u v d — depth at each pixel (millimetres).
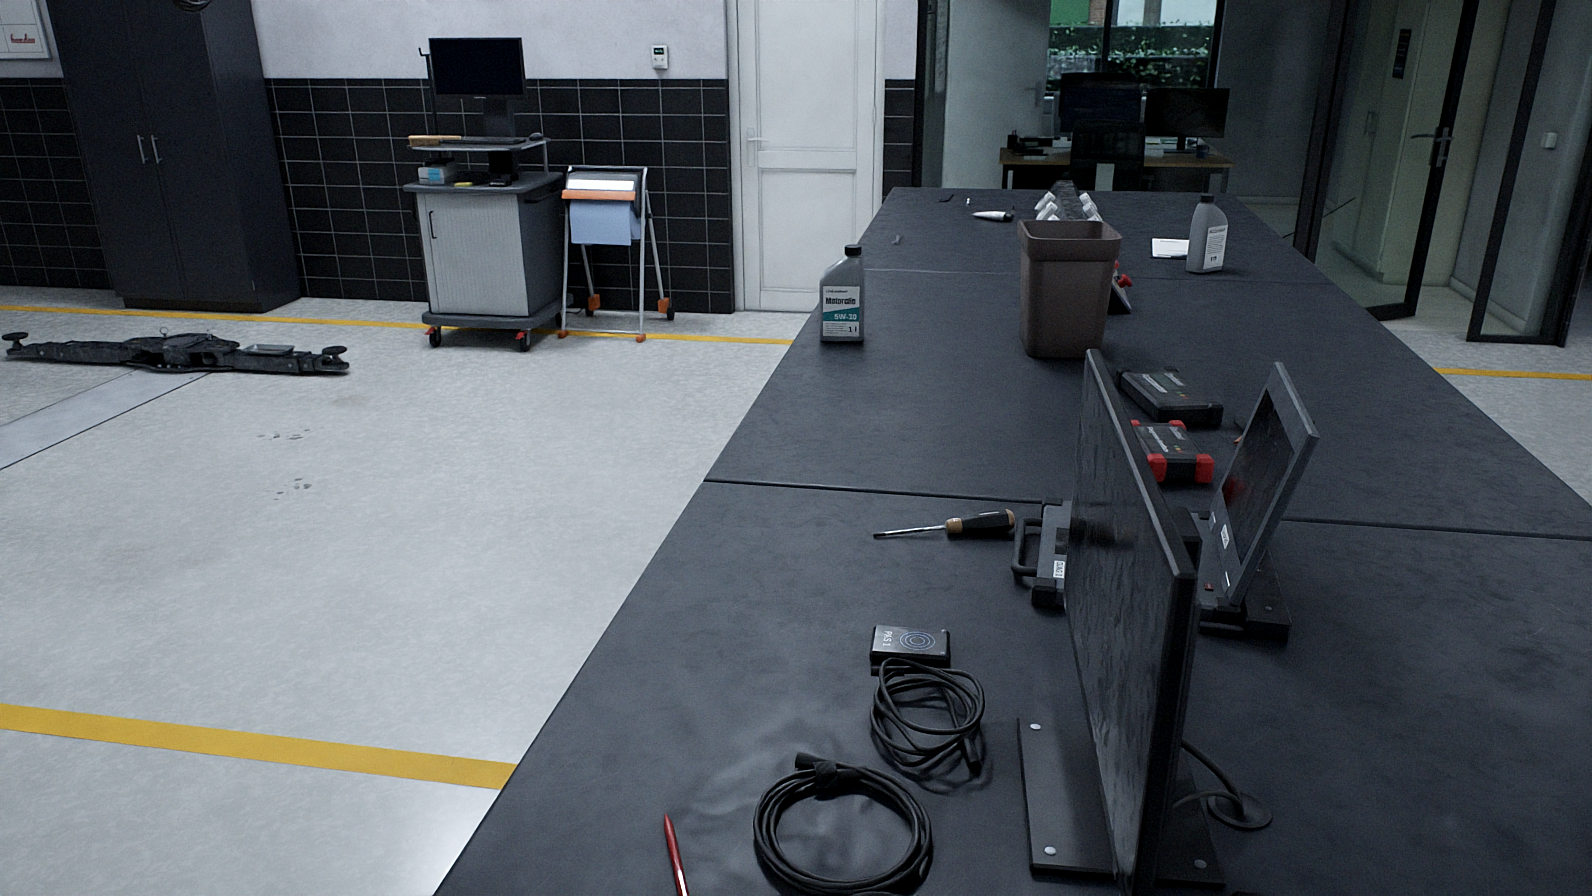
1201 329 2820
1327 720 1283
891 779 1172
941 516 1804
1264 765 1209
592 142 6631
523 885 1054
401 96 6747
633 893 1043
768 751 1240
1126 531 955
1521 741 1244
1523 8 6545
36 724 2973
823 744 1250
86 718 2996
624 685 1363
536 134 6079
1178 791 1152
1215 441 2101
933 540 1724
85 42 6484
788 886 1049
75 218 7482
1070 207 3910
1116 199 4695
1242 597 1454
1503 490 1879
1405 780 1183
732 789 1180
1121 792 929
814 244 6716
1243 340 2725
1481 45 6822
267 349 5874
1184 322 2883
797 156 6526
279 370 5796
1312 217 6115
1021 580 1602
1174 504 1839
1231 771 1200
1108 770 996
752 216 6707
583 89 6525
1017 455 2045
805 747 1246
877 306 3065
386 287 7238
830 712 1307
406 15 6568
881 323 2901
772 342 6283
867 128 6393
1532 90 5668
